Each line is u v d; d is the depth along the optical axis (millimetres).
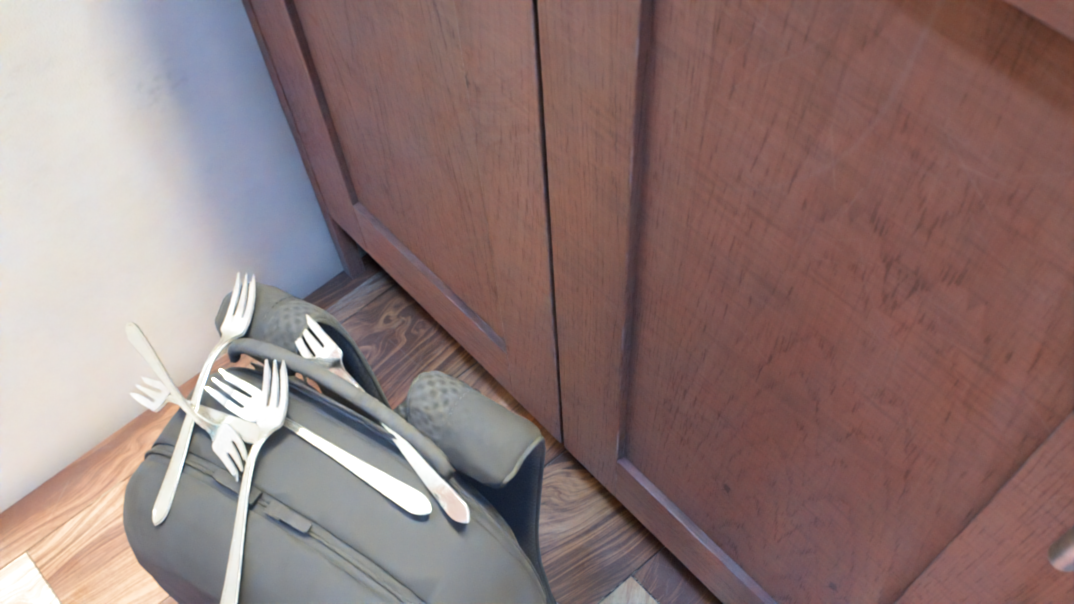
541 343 725
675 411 629
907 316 388
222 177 880
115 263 868
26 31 676
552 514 941
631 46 405
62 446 985
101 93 746
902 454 454
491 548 487
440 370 1020
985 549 436
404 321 1049
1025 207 309
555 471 960
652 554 916
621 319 586
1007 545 421
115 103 759
